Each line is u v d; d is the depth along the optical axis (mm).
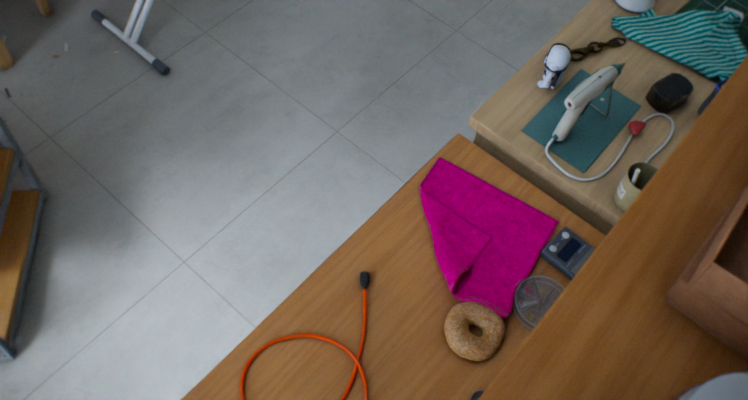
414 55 2336
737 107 425
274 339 1006
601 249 364
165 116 2128
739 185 393
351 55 2317
